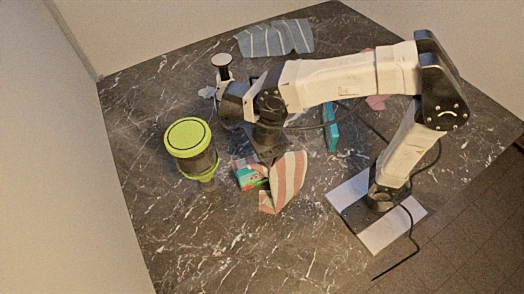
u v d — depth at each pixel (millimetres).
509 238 1372
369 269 1327
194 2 1044
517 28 748
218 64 671
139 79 1029
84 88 817
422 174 736
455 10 898
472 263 1306
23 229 264
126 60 1058
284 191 670
